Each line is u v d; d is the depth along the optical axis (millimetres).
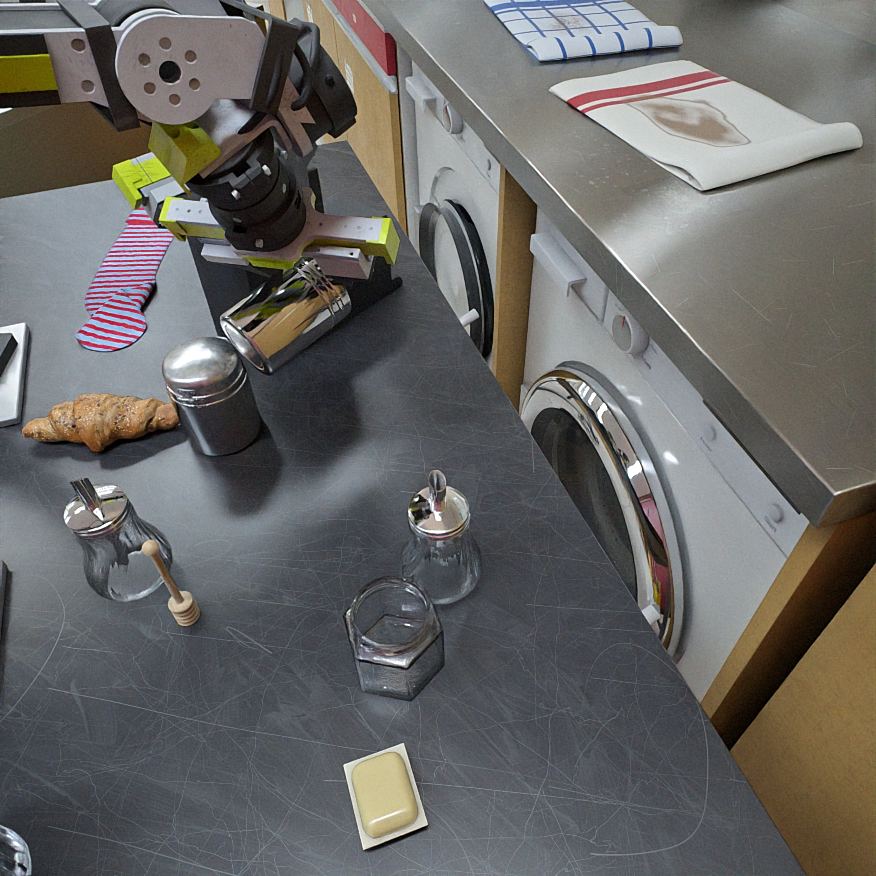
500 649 576
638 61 1012
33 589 625
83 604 613
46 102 354
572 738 525
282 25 384
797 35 1077
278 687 557
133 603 613
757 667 664
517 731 529
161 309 918
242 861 473
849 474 465
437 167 1407
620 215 707
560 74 982
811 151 768
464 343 855
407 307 910
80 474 719
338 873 467
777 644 634
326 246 528
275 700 550
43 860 476
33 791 507
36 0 542
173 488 704
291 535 660
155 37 362
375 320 892
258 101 407
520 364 1191
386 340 863
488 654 573
